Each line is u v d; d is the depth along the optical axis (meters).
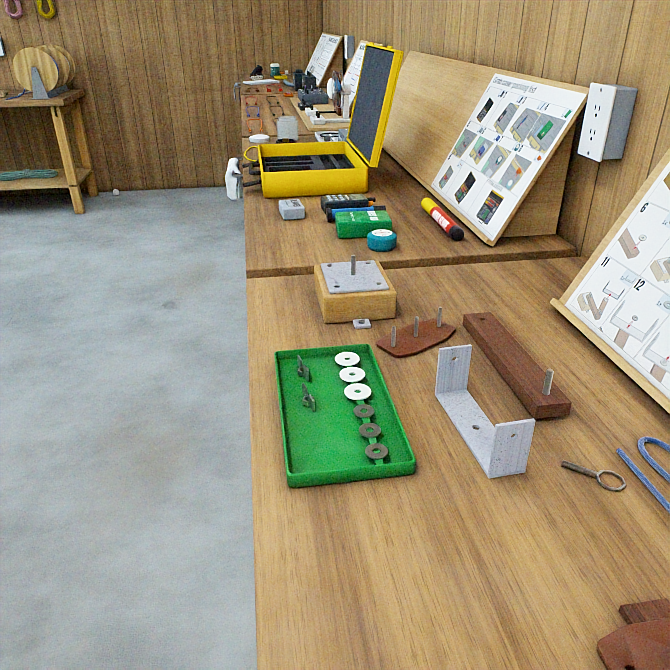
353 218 1.194
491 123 1.310
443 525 0.524
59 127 3.978
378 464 0.581
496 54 1.461
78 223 4.084
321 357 0.774
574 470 0.585
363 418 0.647
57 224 4.068
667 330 0.701
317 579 0.475
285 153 1.751
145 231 3.921
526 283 0.989
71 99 4.042
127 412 2.135
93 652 1.331
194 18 4.309
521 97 1.227
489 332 0.798
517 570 0.481
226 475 1.839
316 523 0.527
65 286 3.134
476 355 0.783
